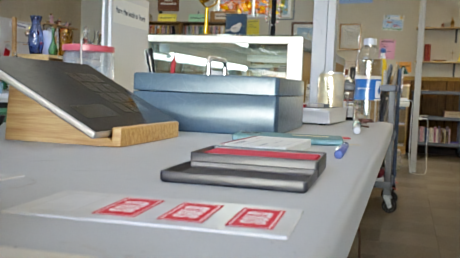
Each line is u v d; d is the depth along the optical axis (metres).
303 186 0.420
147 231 0.296
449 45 8.430
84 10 10.021
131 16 1.559
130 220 0.313
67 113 0.660
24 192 0.389
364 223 3.793
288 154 0.543
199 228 0.301
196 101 0.947
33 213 0.323
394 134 4.110
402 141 8.658
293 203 0.384
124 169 0.508
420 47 6.313
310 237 0.297
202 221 0.315
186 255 0.257
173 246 0.270
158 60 9.679
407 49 8.588
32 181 0.432
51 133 0.704
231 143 0.673
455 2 8.385
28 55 4.039
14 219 0.313
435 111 8.519
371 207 4.334
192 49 2.125
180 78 0.952
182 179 0.442
